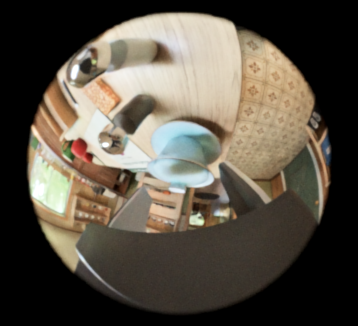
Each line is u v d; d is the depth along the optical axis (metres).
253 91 0.455
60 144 0.548
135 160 0.279
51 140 0.353
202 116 0.116
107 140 0.062
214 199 4.836
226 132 0.130
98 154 0.324
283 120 0.496
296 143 0.575
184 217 1.805
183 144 0.120
